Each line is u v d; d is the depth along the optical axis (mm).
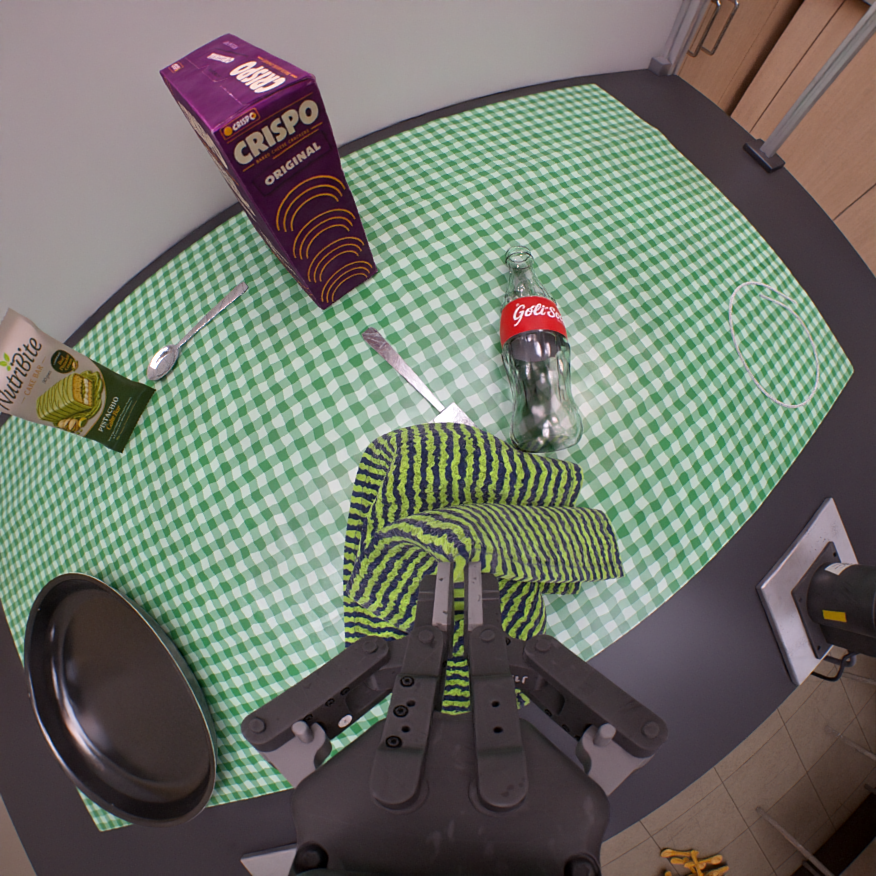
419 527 191
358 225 280
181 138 275
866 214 612
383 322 343
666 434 308
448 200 366
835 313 327
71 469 330
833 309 328
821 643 234
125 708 269
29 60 133
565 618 282
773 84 627
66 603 291
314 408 330
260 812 245
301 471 318
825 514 268
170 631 291
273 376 338
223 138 149
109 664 281
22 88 143
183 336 354
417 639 124
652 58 418
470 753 83
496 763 73
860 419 296
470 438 279
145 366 351
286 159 187
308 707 97
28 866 256
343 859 54
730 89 723
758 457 298
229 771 256
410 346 337
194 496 319
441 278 350
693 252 348
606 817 60
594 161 379
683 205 364
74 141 203
